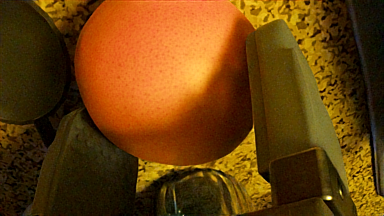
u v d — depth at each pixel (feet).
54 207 0.335
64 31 0.464
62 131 0.395
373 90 0.582
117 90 0.309
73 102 0.537
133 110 0.310
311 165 0.194
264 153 0.226
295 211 0.168
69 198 0.356
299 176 0.195
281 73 0.250
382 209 0.900
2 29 0.433
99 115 0.340
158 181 0.673
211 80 0.304
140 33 0.300
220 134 0.330
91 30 0.331
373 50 0.528
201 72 0.300
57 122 0.556
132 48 0.300
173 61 0.296
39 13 0.406
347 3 0.477
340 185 0.208
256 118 0.245
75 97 0.532
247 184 0.716
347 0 0.472
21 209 0.680
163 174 0.663
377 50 0.529
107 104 0.321
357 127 0.663
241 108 0.326
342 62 0.559
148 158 0.359
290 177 0.199
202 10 0.314
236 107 0.322
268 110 0.239
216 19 0.315
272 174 0.208
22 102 0.500
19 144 0.573
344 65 0.564
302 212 0.166
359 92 0.606
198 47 0.299
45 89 0.493
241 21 0.340
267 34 0.281
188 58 0.297
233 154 0.655
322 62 0.554
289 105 0.231
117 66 0.305
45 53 0.463
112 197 0.414
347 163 0.729
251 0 0.474
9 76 0.480
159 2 0.310
